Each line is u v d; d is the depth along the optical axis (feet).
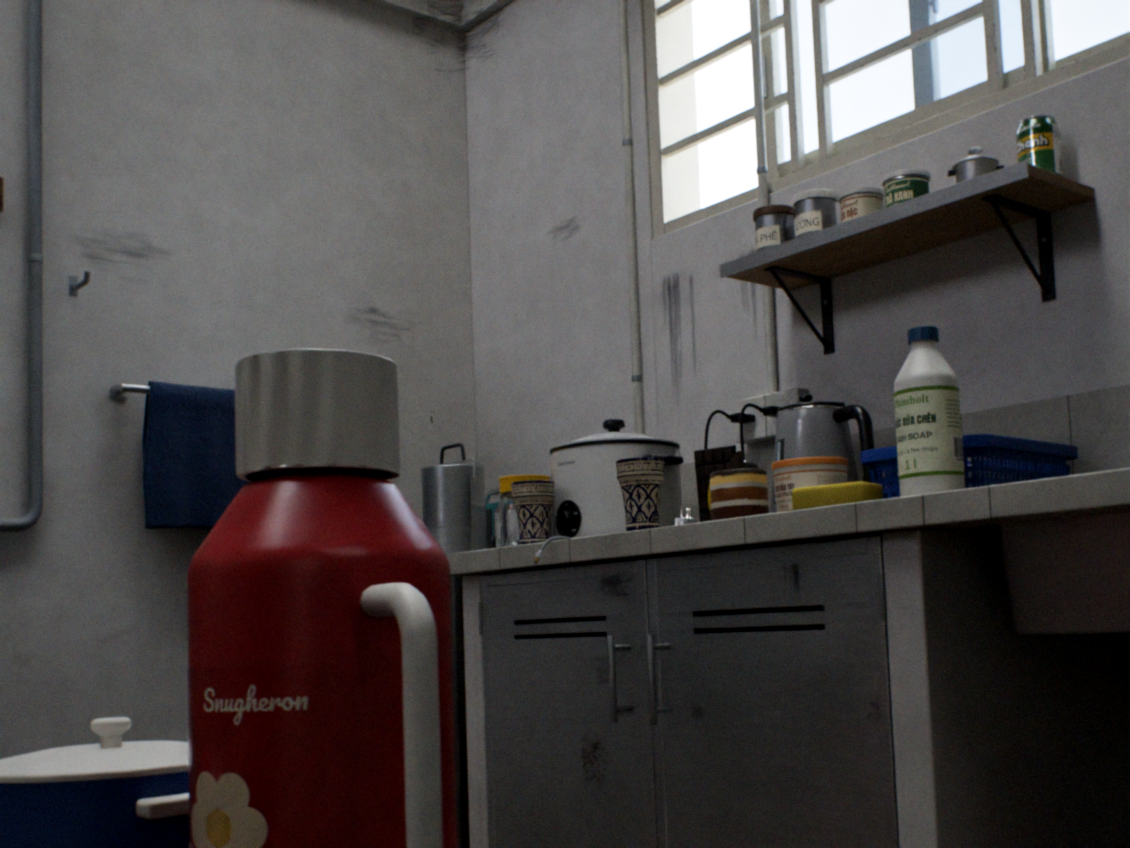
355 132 10.288
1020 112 6.885
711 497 6.178
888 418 7.508
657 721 6.444
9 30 8.595
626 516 6.712
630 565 6.632
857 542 5.498
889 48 7.630
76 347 8.700
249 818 1.689
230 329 9.440
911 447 5.561
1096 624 4.970
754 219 7.751
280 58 9.906
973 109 7.151
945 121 7.292
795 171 8.159
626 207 9.269
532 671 7.263
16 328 8.456
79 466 8.643
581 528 7.563
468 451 10.734
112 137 8.989
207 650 1.746
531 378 10.218
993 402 6.969
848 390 7.742
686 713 6.289
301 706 1.693
